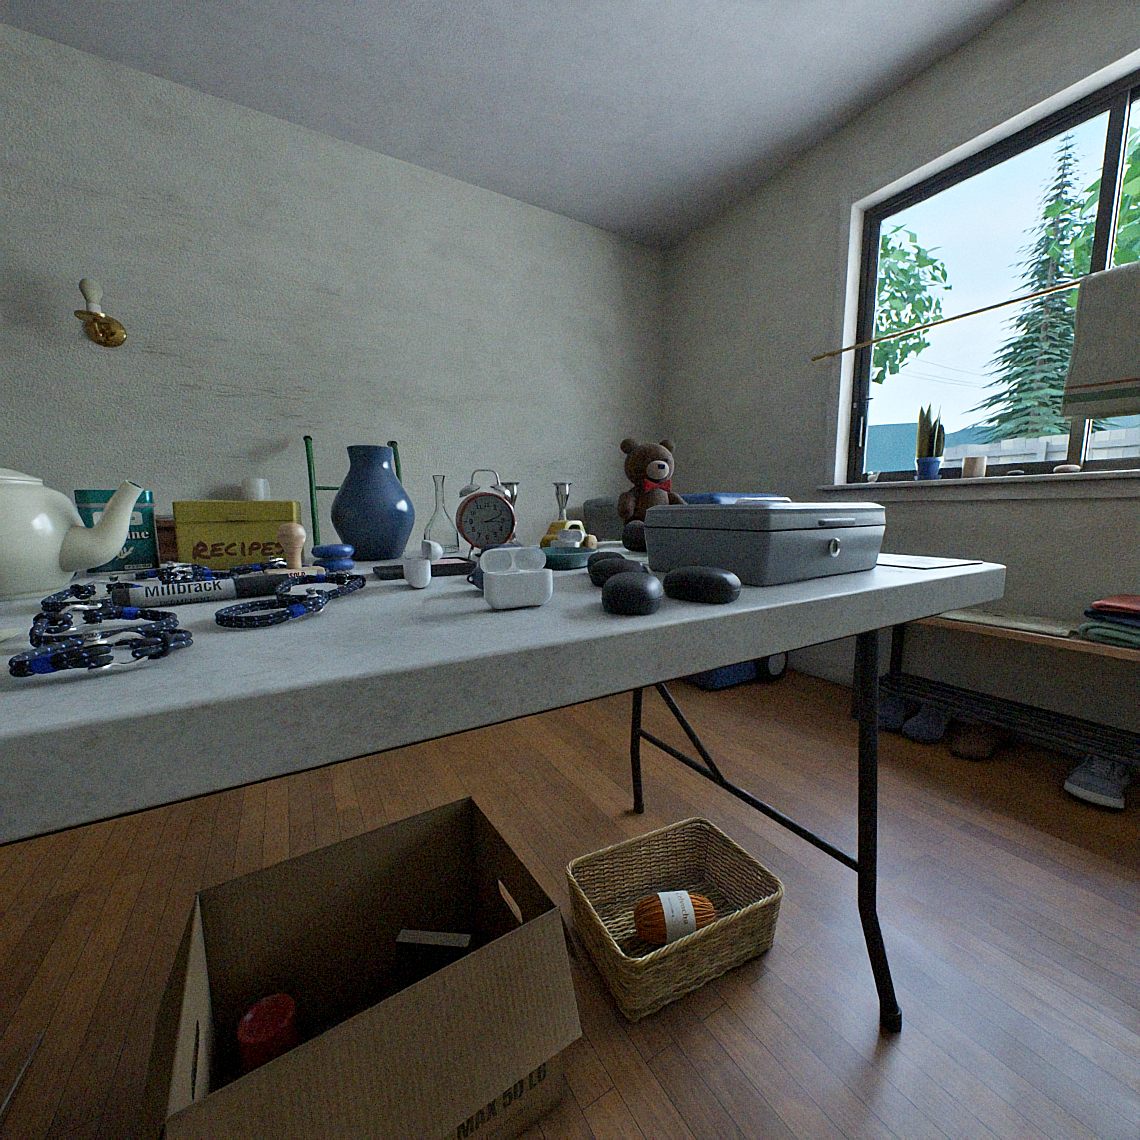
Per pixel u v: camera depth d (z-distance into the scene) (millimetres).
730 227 2594
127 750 203
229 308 1974
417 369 2368
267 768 230
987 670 1771
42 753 190
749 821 1269
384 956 821
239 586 460
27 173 1657
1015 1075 698
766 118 2013
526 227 2569
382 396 2302
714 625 376
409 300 2316
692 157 2233
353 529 779
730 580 417
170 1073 453
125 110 1761
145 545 679
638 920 896
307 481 2182
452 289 2411
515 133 2081
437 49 1699
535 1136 635
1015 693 1706
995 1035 751
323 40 1662
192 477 1973
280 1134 447
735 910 983
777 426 2439
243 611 389
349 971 791
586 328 2817
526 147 2162
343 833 1237
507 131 2070
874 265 2084
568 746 1680
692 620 364
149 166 1809
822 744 1677
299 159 2039
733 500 1992
